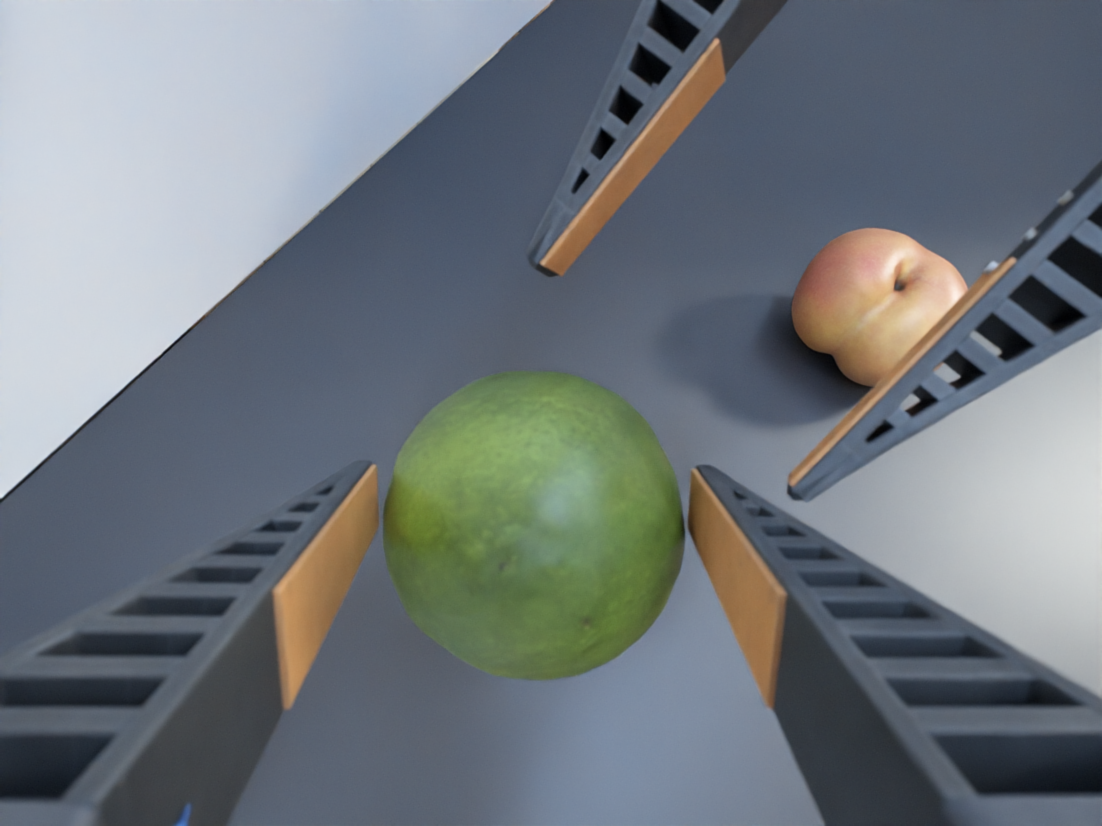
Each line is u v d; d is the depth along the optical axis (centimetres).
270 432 35.3
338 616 31.9
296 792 28.7
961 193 50.6
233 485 33.9
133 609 9.2
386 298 39.8
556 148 46.9
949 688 8.0
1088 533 39.5
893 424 13.6
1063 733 7.1
